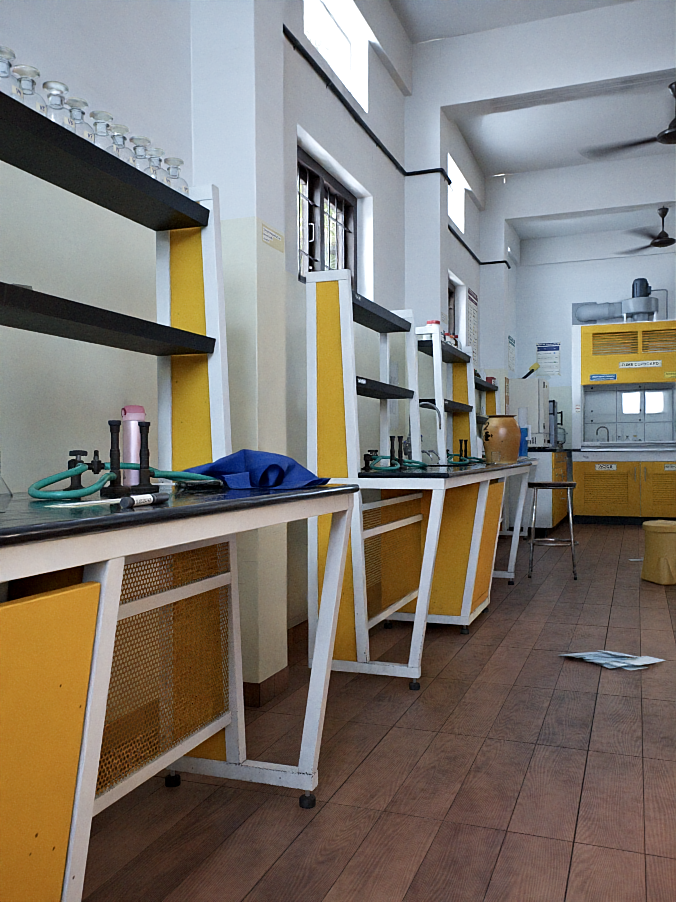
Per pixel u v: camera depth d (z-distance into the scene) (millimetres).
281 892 1668
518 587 5298
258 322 2845
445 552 3992
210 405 2132
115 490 1624
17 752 989
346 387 3122
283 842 1876
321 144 4105
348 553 3135
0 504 1303
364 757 2385
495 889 1677
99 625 1102
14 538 903
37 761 1027
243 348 2854
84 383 2340
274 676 2959
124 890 1683
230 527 1418
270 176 2943
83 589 1060
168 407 2176
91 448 2369
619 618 4325
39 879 1069
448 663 3431
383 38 4920
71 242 2291
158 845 1869
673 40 4983
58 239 2240
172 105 2792
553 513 8272
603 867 1765
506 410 8202
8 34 2073
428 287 5518
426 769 2294
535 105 5479
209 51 2886
